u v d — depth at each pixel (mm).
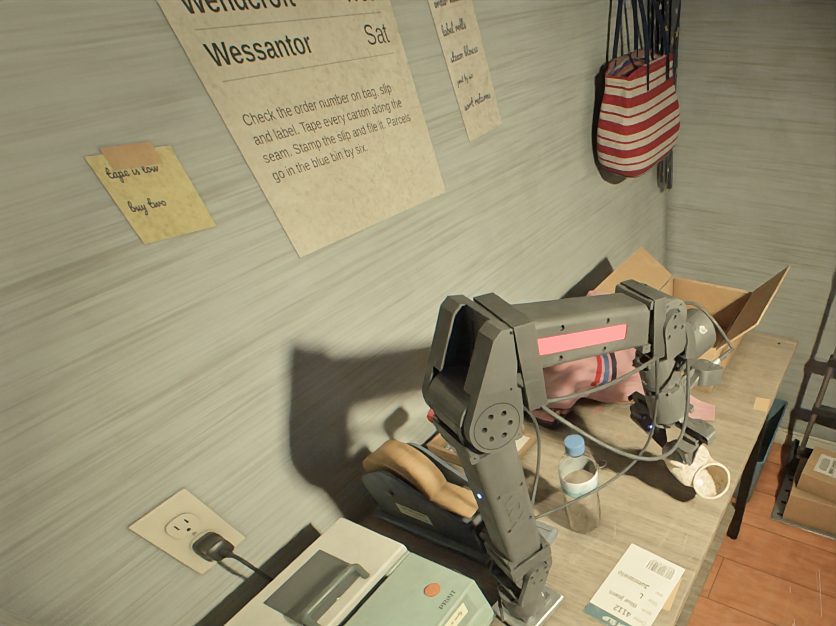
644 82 1051
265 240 589
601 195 1246
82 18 412
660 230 1657
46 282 440
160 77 465
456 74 752
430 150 753
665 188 1586
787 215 1500
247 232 569
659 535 808
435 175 775
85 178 442
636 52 1120
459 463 911
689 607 1462
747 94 1322
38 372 453
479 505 541
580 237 1219
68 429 484
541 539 615
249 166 549
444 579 625
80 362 477
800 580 1732
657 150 1171
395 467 700
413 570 635
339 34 589
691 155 1491
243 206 557
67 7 403
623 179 1321
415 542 806
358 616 593
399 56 664
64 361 467
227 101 514
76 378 478
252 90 530
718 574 1754
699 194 1565
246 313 595
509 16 810
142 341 514
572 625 705
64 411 477
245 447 644
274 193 580
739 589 1713
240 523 670
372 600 607
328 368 715
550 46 917
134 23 439
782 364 1118
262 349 625
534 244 1061
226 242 554
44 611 511
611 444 953
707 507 845
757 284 1703
